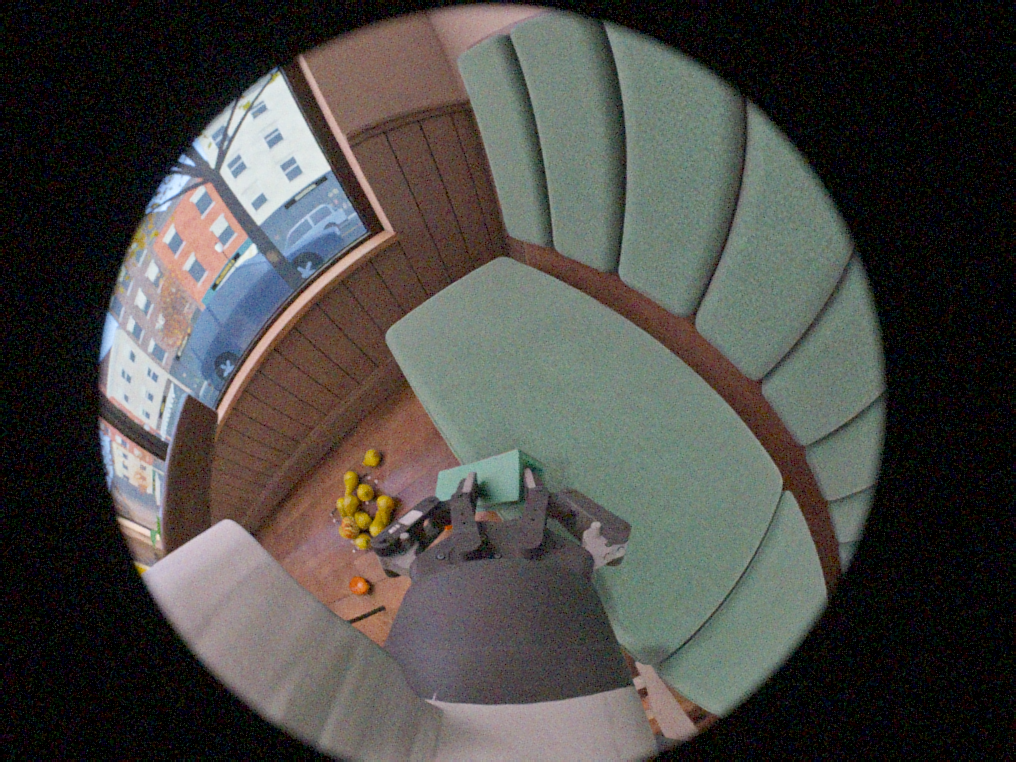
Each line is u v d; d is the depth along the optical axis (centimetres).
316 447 88.1
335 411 85.4
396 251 60.8
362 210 50.5
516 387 32.8
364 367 83.6
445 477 22.3
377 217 55.7
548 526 23.4
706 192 9.7
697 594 12.8
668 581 15.6
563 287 40.8
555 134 17.1
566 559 7.7
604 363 31.3
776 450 19.5
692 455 21.9
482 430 31.0
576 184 23.6
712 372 30.9
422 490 75.3
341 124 17.9
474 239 74.0
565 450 27.1
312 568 65.3
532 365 33.9
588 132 13.8
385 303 71.8
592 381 30.4
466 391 34.5
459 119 32.8
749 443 18.9
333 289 55.6
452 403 34.1
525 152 23.8
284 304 54.2
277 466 77.2
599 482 24.3
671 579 15.6
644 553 18.6
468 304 44.3
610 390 29.2
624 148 13.8
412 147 35.7
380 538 9.2
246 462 61.5
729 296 16.3
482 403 32.9
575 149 17.8
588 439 27.0
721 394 30.9
